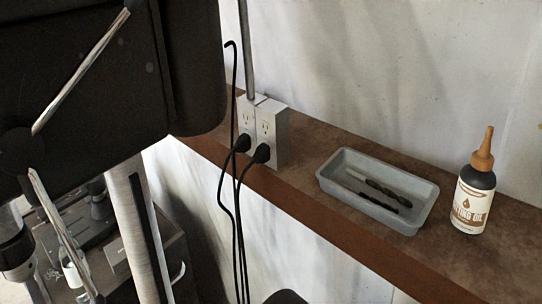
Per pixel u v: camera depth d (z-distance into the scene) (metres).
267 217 1.132
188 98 0.598
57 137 0.439
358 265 0.891
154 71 0.522
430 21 0.574
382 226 0.567
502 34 0.510
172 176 1.615
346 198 0.606
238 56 0.996
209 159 0.885
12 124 0.376
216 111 0.639
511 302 0.446
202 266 1.717
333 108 0.817
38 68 0.405
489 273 0.481
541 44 0.480
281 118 0.680
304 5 0.757
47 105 0.383
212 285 1.706
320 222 0.643
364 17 0.661
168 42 0.558
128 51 0.483
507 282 0.469
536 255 0.500
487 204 0.505
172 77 0.582
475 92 0.565
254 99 0.723
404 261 0.526
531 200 0.579
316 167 0.713
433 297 0.508
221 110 0.651
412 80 0.634
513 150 0.558
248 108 0.714
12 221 0.472
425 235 0.545
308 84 0.841
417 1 0.578
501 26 0.507
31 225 1.348
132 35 0.482
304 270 1.079
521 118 0.530
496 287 0.464
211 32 0.587
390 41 0.638
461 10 0.535
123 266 1.128
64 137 0.446
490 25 0.516
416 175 0.666
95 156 0.484
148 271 0.662
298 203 0.673
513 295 0.453
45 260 1.196
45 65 0.410
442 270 0.491
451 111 0.606
